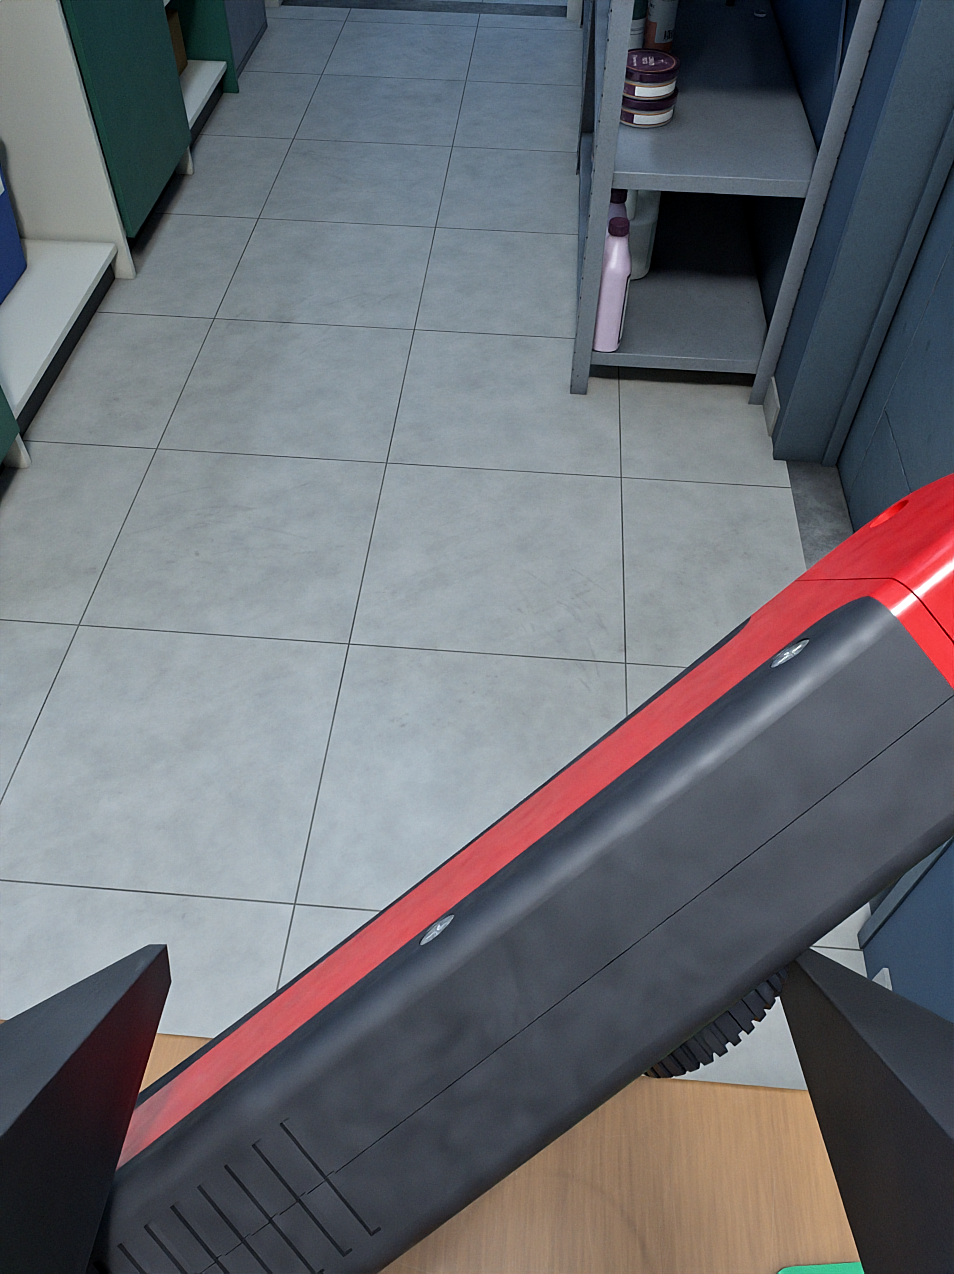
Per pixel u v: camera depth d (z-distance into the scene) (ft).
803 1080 3.827
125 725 4.854
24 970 4.070
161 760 4.727
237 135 9.025
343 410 6.462
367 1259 0.350
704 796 0.335
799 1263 1.210
